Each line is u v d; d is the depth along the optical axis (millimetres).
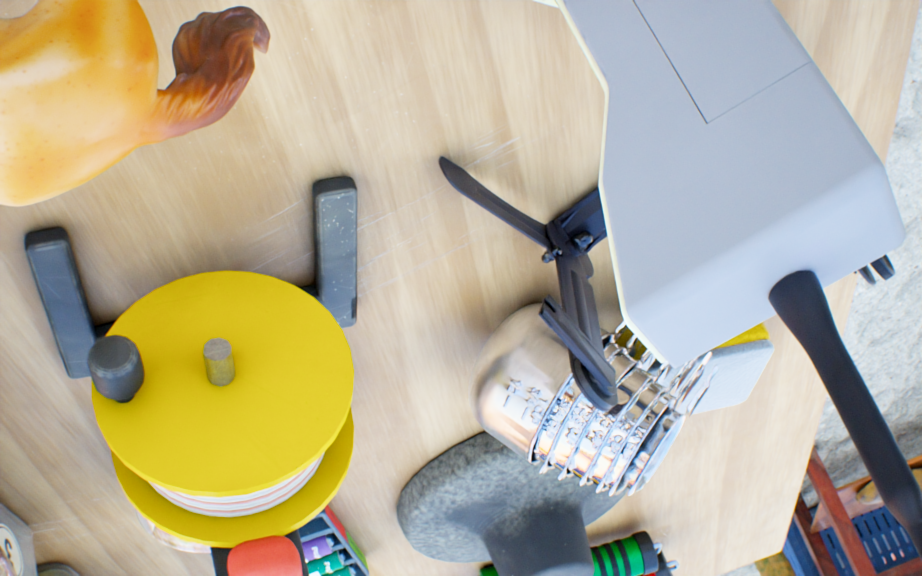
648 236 327
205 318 510
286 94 481
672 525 986
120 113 309
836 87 578
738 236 312
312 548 779
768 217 310
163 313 510
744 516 1023
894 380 2735
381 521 818
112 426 474
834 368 307
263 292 521
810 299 318
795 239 309
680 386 713
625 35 360
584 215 588
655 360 693
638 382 606
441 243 589
